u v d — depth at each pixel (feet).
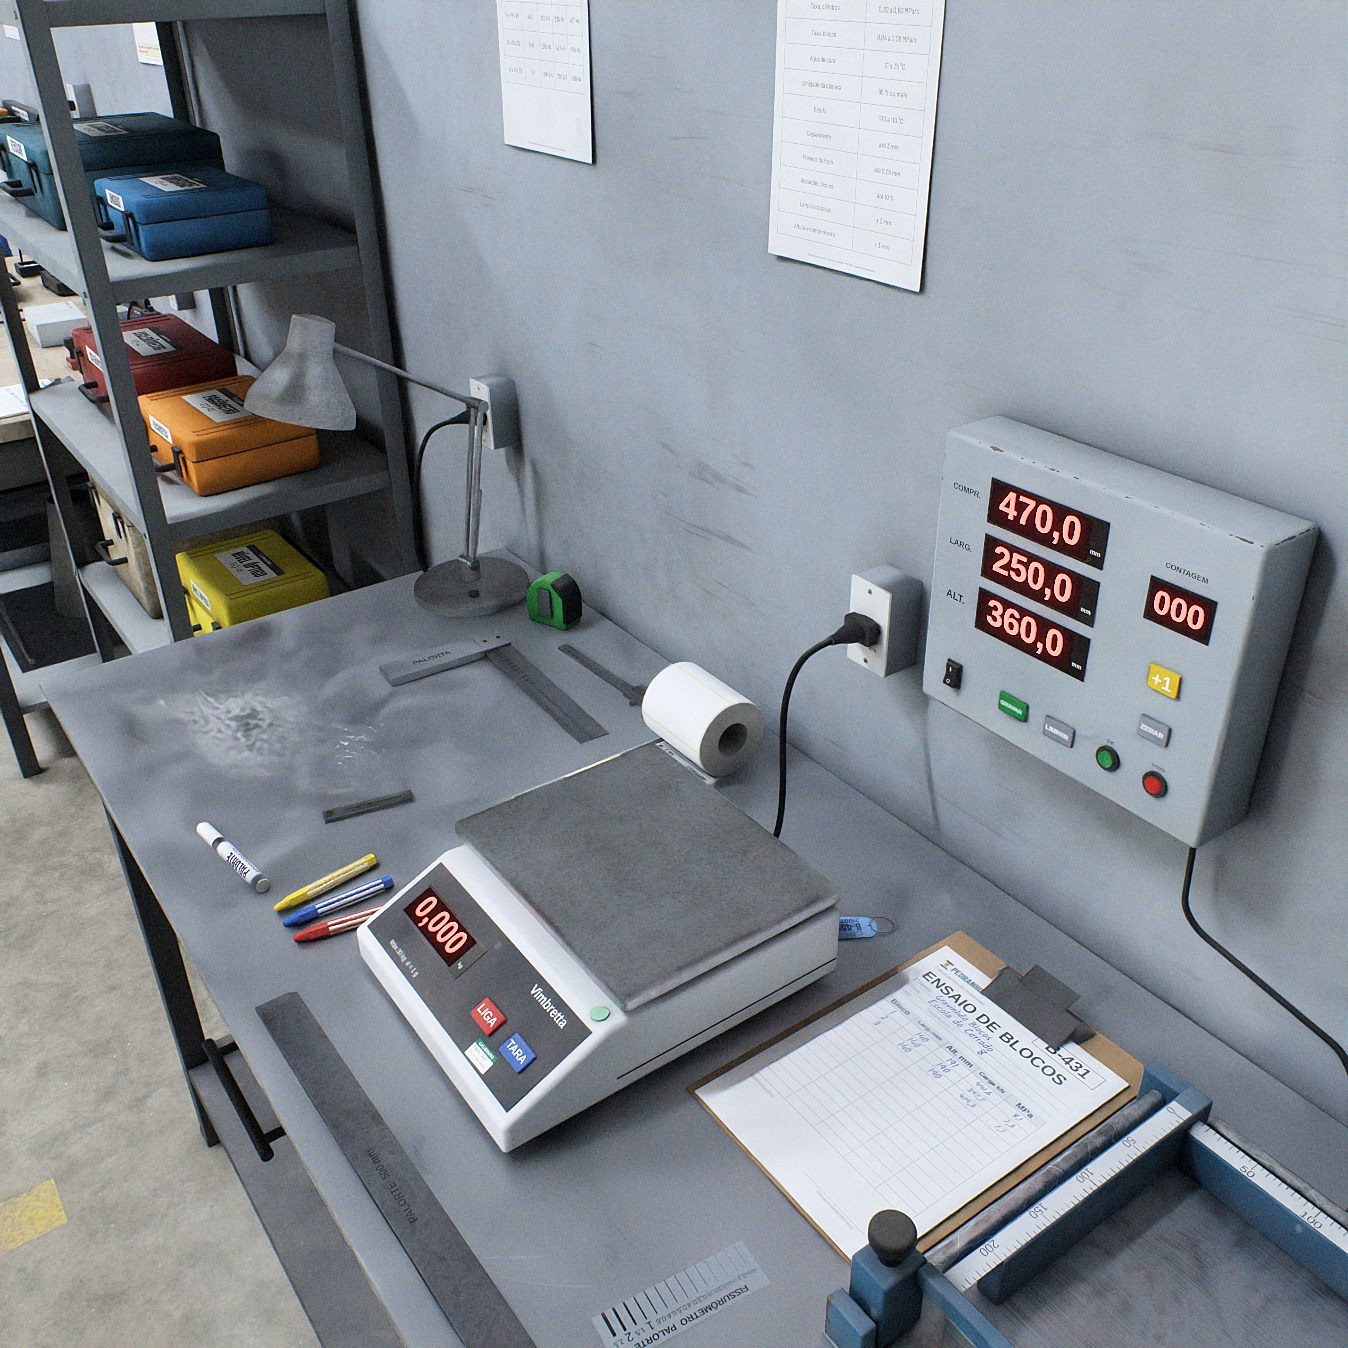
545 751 5.002
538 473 6.118
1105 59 3.031
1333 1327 2.867
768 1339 2.908
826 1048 3.633
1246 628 2.932
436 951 3.735
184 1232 6.467
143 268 6.275
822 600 4.589
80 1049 7.545
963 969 3.897
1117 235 3.150
